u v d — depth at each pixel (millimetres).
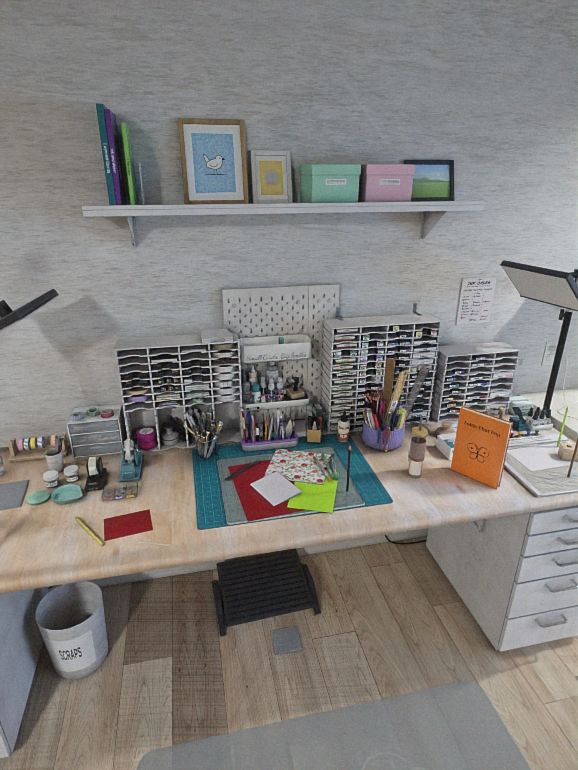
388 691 1747
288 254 1788
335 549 2395
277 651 1884
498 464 1568
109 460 1757
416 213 1830
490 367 1993
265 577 2117
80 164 1538
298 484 1609
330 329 1789
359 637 1949
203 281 1761
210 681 1780
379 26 1564
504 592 1779
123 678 1790
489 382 2009
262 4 1476
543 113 1784
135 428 1876
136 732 1618
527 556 1670
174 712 1678
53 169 1528
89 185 1566
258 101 1575
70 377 1795
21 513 1485
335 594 2146
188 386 1739
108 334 1763
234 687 1759
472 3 1595
